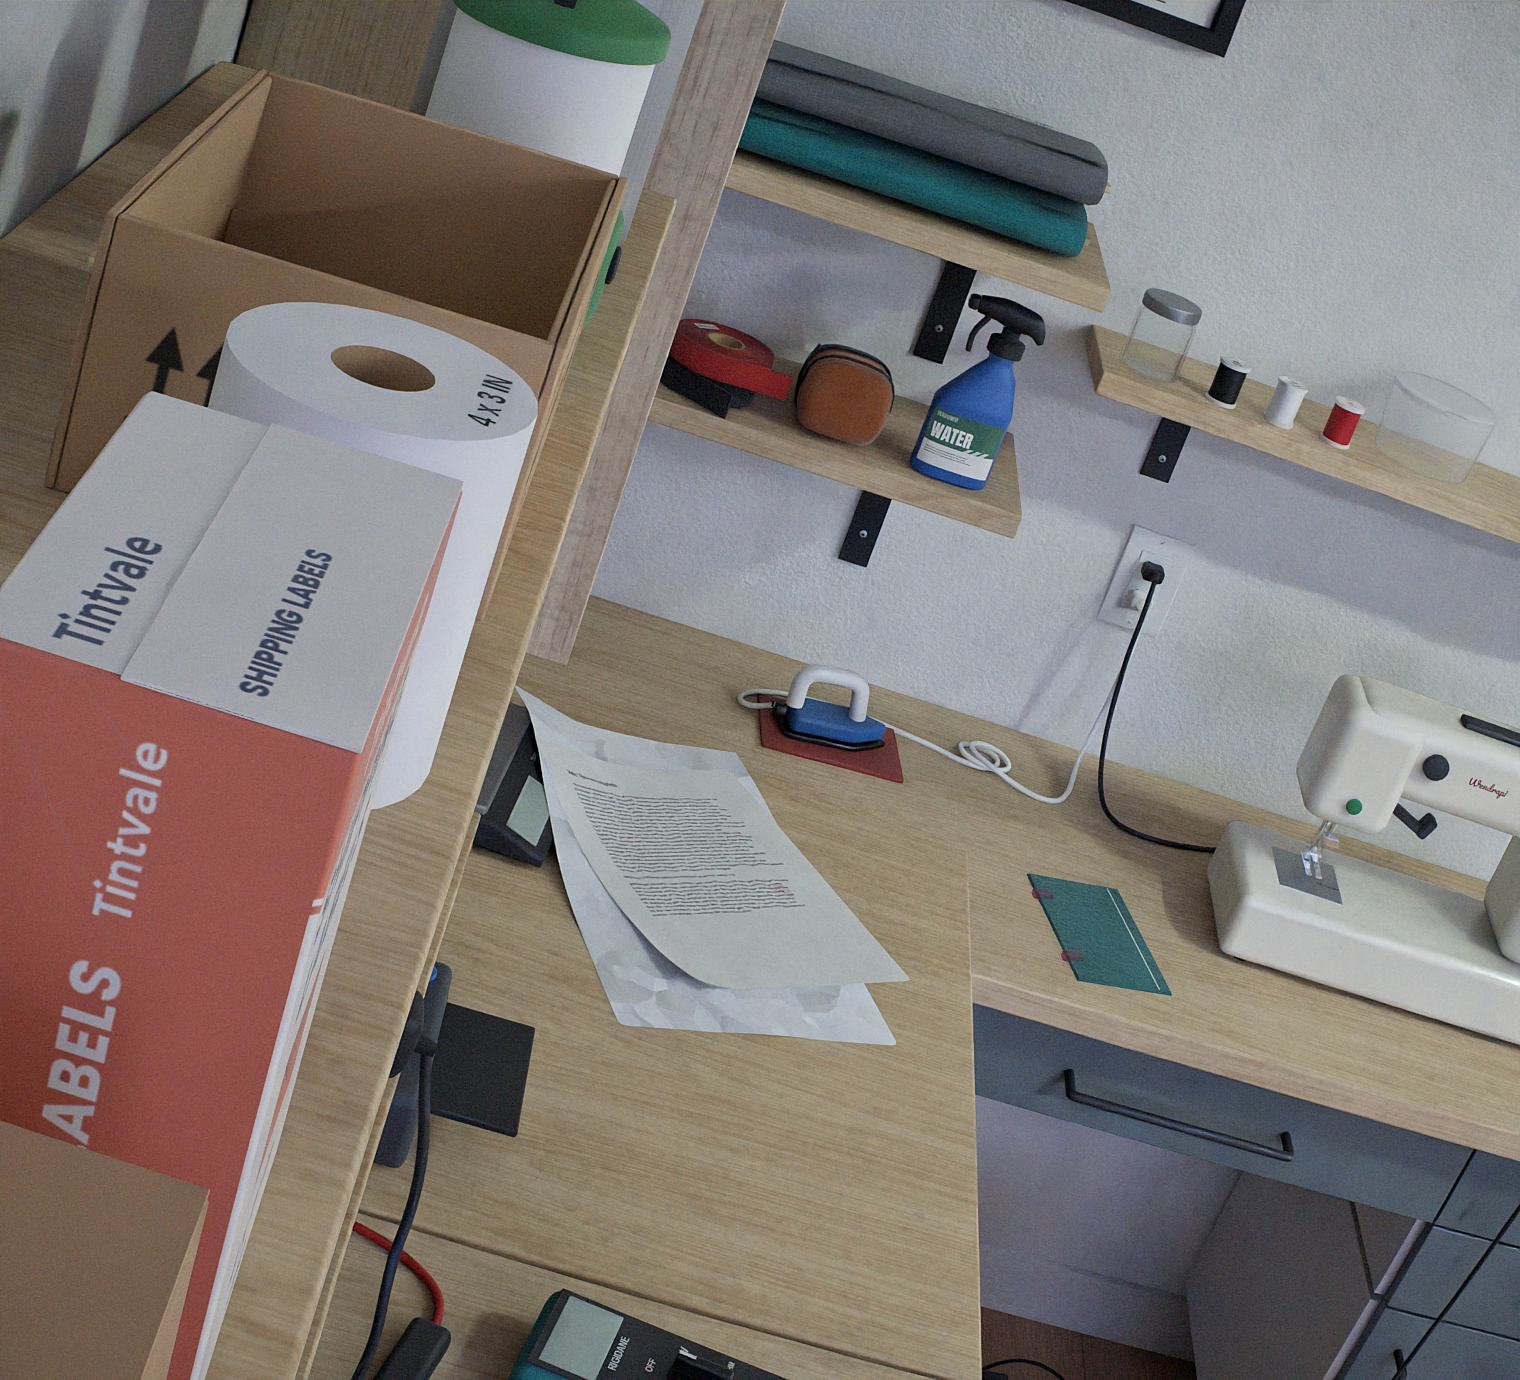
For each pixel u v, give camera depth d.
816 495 2.687
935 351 2.604
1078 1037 2.347
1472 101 2.457
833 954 1.970
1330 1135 2.381
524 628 0.766
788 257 2.576
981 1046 2.357
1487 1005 2.463
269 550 0.402
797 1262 1.619
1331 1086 2.329
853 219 2.311
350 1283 1.465
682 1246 1.597
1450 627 2.707
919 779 2.607
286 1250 0.491
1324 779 2.419
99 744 0.358
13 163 0.906
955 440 2.419
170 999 0.376
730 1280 1.582
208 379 0.730
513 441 0.614
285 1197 0.505
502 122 0.938
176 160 0.772
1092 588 2.714
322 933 0.410
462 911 1.860
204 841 0.364
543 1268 1.543
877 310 2.595
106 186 1.000
